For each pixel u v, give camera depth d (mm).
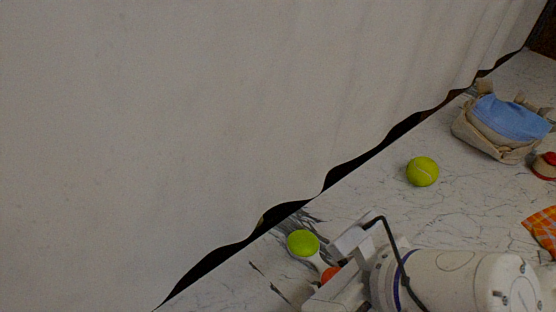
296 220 742
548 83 1232
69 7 278
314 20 520
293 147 674
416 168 803
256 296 622
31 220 363
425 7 698
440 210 792
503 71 1263
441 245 728
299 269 665
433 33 830
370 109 794
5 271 380
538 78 1250
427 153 922
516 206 819
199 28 390
